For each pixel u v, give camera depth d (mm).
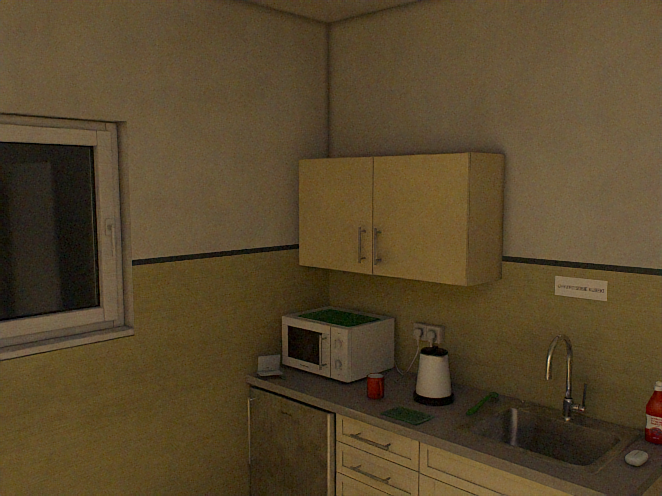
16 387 2370
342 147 3409
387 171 2833
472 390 2898
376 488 2655
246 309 3137
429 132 3017
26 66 2316
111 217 2648
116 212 2685
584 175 2529
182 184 2820
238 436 3159
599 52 2456
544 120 2624
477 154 2592
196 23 2817
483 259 2687
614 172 2450
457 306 2984
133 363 2709
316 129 3400
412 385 2968
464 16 2843
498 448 2269
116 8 2546
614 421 2525
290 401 2926
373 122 3248
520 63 2678
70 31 2421
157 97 2702
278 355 3136
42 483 2468
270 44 3130
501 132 2761
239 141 3032
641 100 2366
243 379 3155
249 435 3090
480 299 2896
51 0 2365
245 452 3199
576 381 2617
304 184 3208
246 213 3094
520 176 2715
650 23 2327
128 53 2595
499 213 2758
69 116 2439
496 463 2198
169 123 2752
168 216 2780
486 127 2808
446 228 2641
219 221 2980
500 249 2787
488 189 2676
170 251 2800
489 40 2768
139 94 2641
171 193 2783
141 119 2655
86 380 2563
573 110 2540
